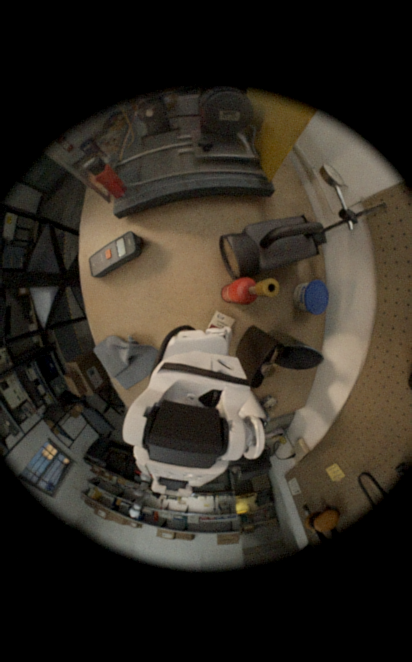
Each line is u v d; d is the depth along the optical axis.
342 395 0.222
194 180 0.154
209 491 0.926
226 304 0.274
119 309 0.270
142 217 0.211
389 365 0.085
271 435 0.462
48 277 0.275
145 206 0.182
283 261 0.177
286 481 0.349
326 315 0.295
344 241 0.163
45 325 0.425
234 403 0.062
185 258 0.245
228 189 0.170
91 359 1.072
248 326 0.289
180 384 0.066
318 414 0.312
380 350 0.111
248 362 0.218
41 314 0.409
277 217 0.217
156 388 0.062
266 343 0.192
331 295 0.262
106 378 1.223
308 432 0.344
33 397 0.655
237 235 0.164
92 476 0.884
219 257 0.247
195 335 0.111
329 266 0.241
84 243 0.212
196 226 0.226
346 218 0.088
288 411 0.388
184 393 0.067
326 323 0.299
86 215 0.184
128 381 0.319
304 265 0.249
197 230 0.229
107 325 0.279
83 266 0.231
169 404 0.050
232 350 0.304
